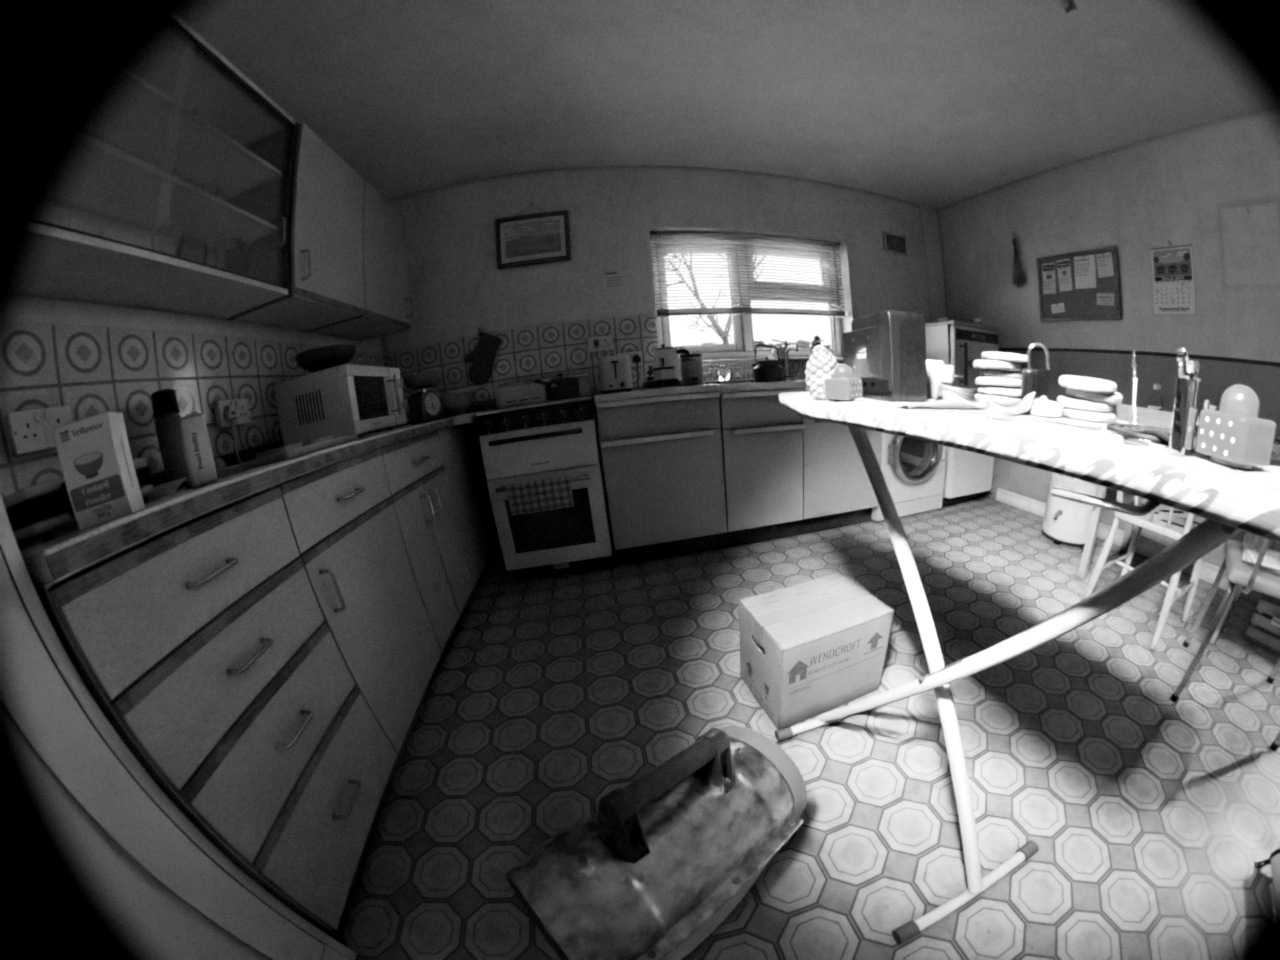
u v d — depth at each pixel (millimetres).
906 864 584
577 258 2117
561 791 860
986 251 2199
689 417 1969
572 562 2086
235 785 314
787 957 450
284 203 713
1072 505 1701
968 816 518
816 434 2152
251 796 334
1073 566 1572
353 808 563
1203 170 657
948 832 625
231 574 432
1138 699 748
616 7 763
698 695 1203
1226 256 736
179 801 218
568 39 888
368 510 959
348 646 745
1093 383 341
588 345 2255
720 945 488
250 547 488
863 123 1498
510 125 1371
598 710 1156
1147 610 1098
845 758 898
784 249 2512
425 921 476
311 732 533
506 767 924
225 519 432
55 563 127
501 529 1877
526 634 1575
